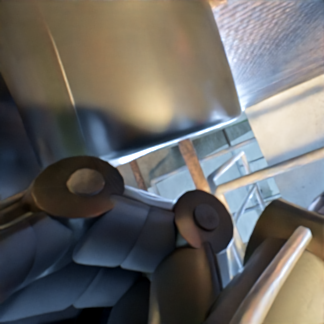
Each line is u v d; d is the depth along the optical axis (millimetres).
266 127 1576
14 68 83
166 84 82
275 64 567
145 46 81
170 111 82
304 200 1525
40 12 77
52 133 80
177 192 2612
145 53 80
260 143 1587
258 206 1796
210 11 110
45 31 77
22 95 84
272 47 415
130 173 2118
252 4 238
